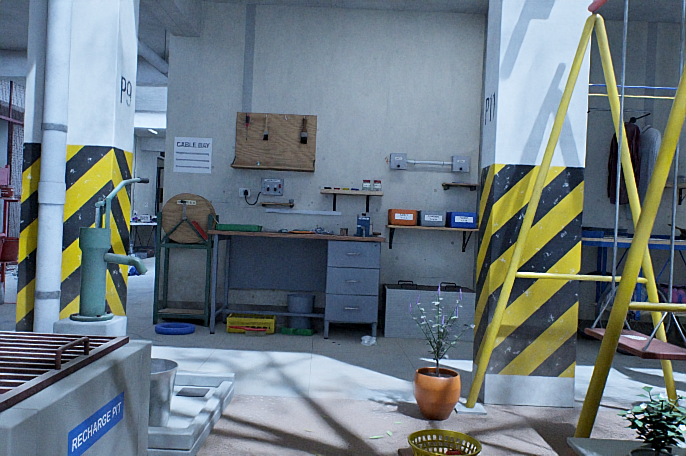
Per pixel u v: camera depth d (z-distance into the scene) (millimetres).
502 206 2893
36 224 2899
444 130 4930
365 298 4343
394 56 4928
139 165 13436
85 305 2391
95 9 2894
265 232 4417
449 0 4665
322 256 4875
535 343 2895
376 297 4343
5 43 6417
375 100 4930
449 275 4934
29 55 2896
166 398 2178
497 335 2895
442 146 4930
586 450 1474
